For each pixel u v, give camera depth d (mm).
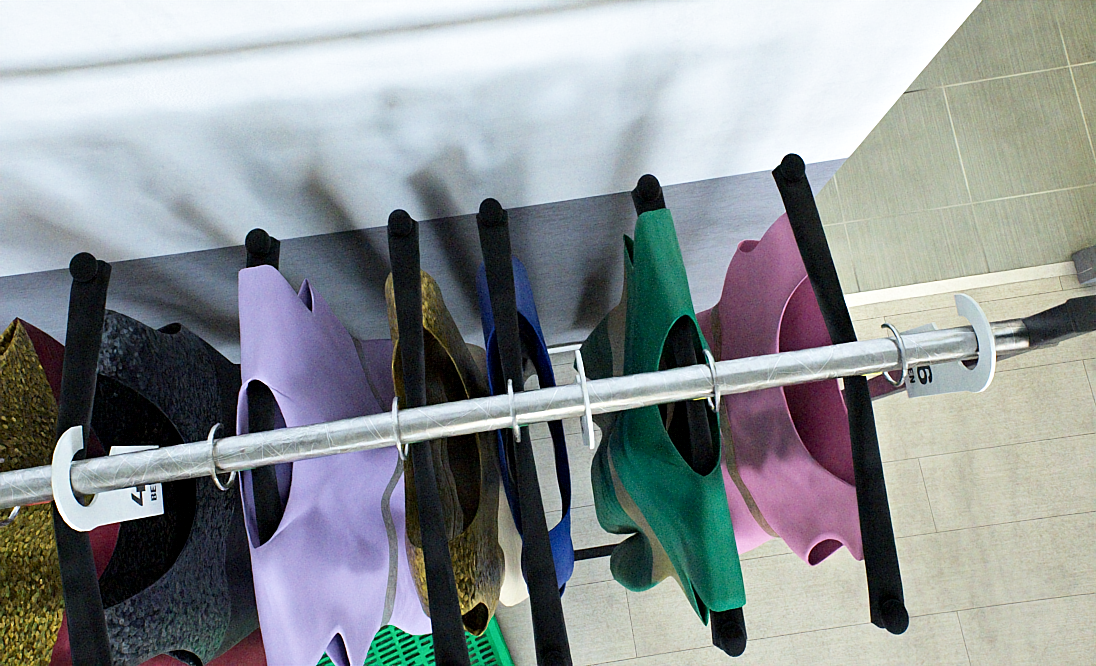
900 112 2514
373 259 1331
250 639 1425
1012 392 2358
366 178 1025
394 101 853
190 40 709
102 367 775
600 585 2255
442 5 710
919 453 2325
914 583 2260
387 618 1080
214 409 964
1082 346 2383
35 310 1338
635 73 872
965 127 2505
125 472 621
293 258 1272
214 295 1395
